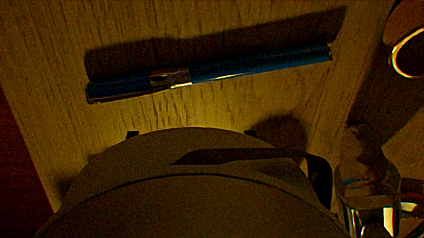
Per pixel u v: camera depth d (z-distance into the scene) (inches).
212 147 4.98
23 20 9.68
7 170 66.91
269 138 12.26
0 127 59.77
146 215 3.04
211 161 3.72
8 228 79.73
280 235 2.98
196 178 3.41
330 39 9.75
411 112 11.32
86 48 10.17
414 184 13.58
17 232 80.75
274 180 3.65
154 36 9.85
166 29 9.70
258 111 11.48
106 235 2.96
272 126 11.89
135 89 10.38
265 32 9.66
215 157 3.82
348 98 11.04
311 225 3.30
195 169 3.53
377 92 10.86
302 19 9.39
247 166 4.73
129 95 10.38
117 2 9.25
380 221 10.47
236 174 3.54
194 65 10.16
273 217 3.15
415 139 12.07
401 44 8.79
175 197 3.18
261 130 12.02
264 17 9.39
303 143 12.36
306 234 3.14
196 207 3.08
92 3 9.29
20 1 9.34
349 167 10.86
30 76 10.87
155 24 9.61
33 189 70.47
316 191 5.95
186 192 3.24
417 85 10.65
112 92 10.49
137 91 10.41
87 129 12.24
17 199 72.72
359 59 10.13
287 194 3.54
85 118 11.91
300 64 9.68
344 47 9.90
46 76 10.85
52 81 10.96
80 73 10.73
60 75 10.81
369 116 11.48
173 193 3.23
